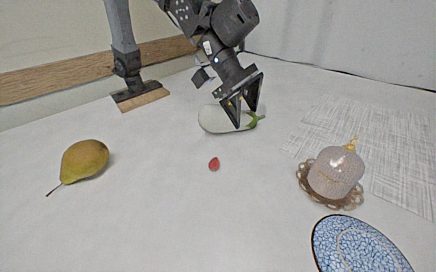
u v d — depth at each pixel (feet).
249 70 1.128
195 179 1.074
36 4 2.143
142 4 2.852
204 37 1.047
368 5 1.765
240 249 0.762
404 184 0.935
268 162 1.134
